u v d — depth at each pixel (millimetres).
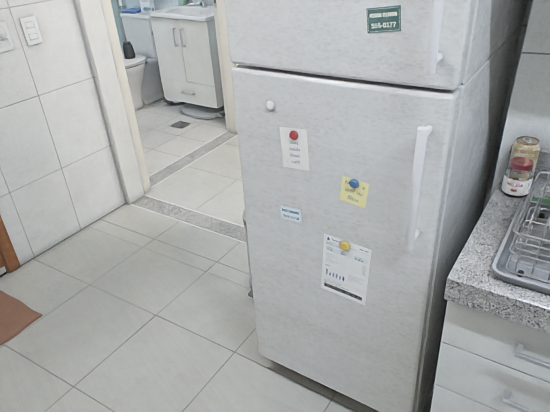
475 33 1081
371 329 1543
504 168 1499
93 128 2879
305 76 1263
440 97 1097
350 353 1648
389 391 1630
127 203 3214
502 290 1050
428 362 1667
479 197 1723
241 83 1371
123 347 2167
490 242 1192
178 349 2137
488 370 1181
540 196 1354
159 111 4634
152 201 3224
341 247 1440
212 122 4342
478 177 1600
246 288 2444
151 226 2971
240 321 2255
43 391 1999
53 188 2758
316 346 1727
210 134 4119
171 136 4122
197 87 4235
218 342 2156
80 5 2603
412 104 1136
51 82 2600
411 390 1574
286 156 1403
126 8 4811
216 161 3680
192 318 2289
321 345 1710
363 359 1627
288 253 1586
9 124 2471
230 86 3923
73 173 2841
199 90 4238
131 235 2901
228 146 3898
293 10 1188
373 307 1495
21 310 2397
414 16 1048
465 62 1097
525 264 1091
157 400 1927
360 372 1665
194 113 4447
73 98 2727
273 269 1662
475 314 1127
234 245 2758
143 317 2315
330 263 1505
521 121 1414
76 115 2767
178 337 2196
